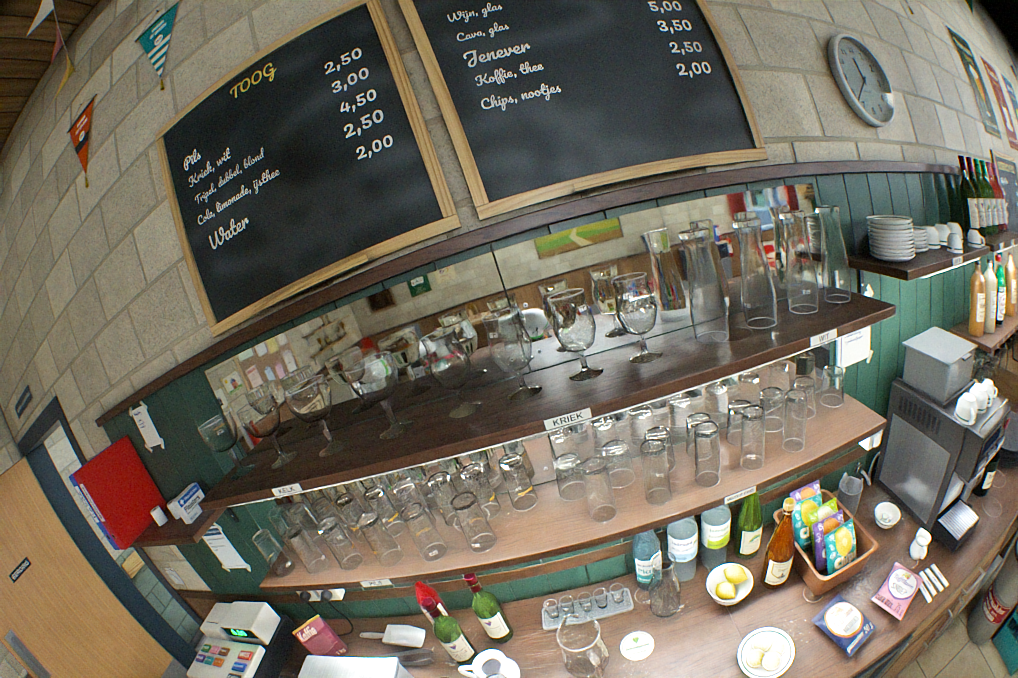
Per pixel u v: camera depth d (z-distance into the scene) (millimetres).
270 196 745
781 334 613
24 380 1010
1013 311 446
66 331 900
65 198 702
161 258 808
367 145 704
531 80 639
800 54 512
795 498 913
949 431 506
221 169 714
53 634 957
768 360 586
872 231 576
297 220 768
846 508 848
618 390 649
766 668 608
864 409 690
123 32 473
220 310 852
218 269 811
